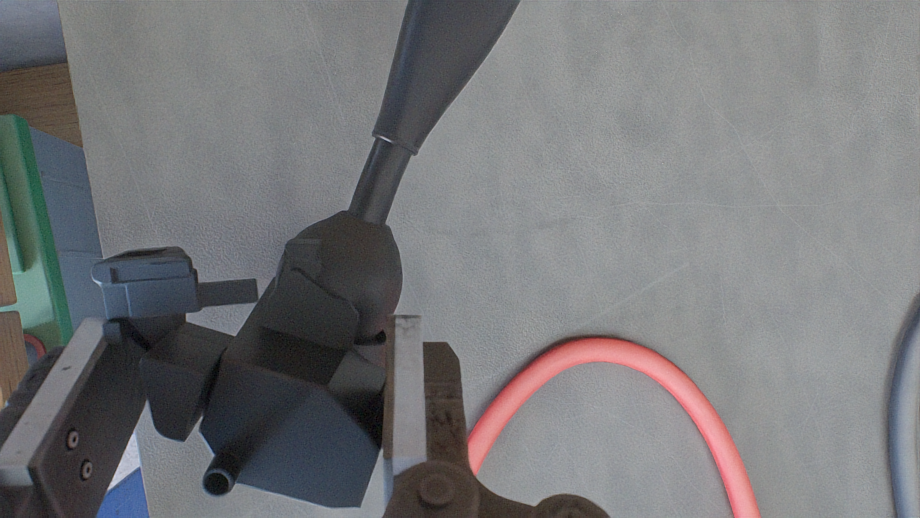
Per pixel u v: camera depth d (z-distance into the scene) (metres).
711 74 0.228
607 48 0.225
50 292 0.407
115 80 0.209
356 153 0.216
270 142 0.213
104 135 0.208
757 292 0.228
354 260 0.138
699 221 0.227
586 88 0.224
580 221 0.223
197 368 0.109
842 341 0.231
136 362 0.122
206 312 0.210
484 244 0.219
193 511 0.208
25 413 0.104
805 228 0.230
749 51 0.230
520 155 0.221
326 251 0.138
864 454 0.230
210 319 0.210
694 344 0.225
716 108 0.228
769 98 0.230
